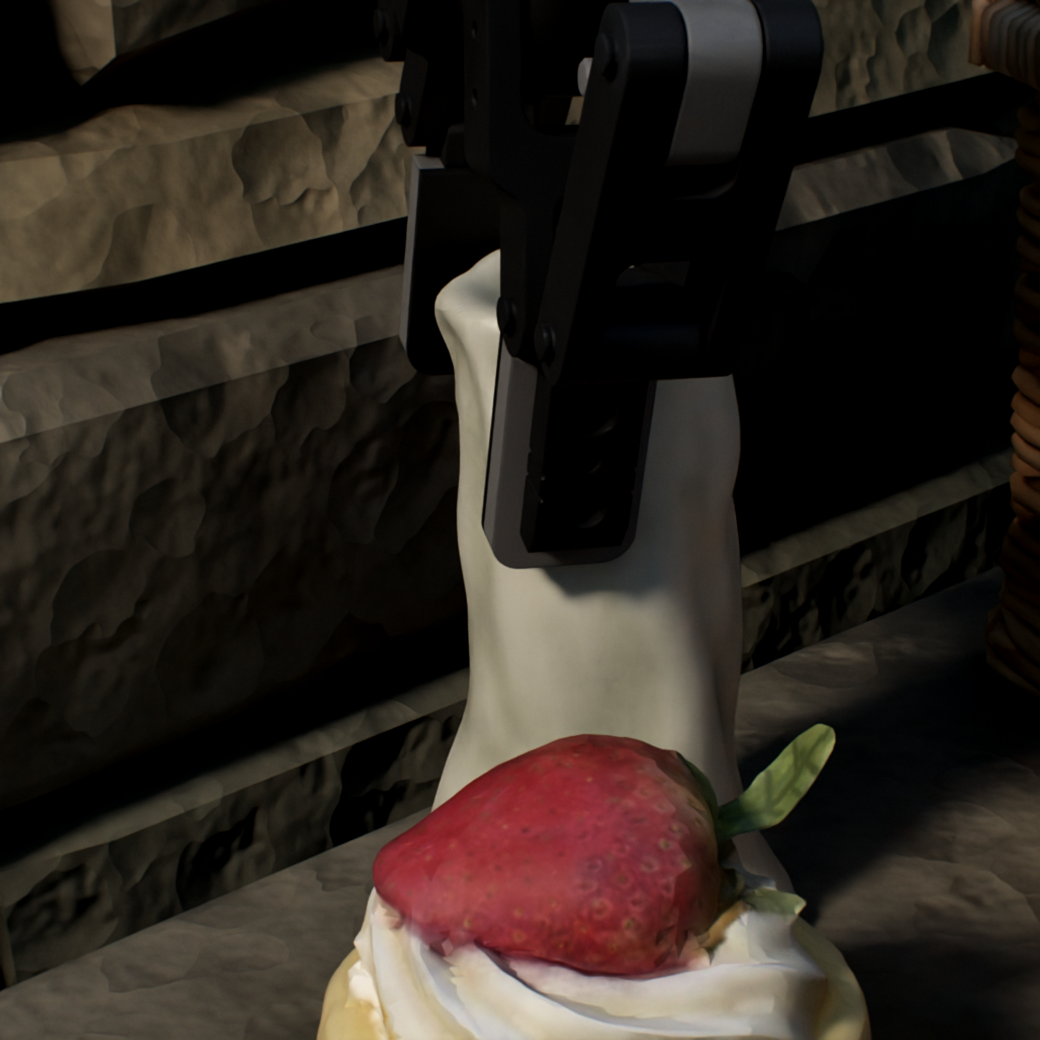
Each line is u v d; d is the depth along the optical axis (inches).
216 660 19.45
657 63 12.34
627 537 15.72
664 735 16.48
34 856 18.99
